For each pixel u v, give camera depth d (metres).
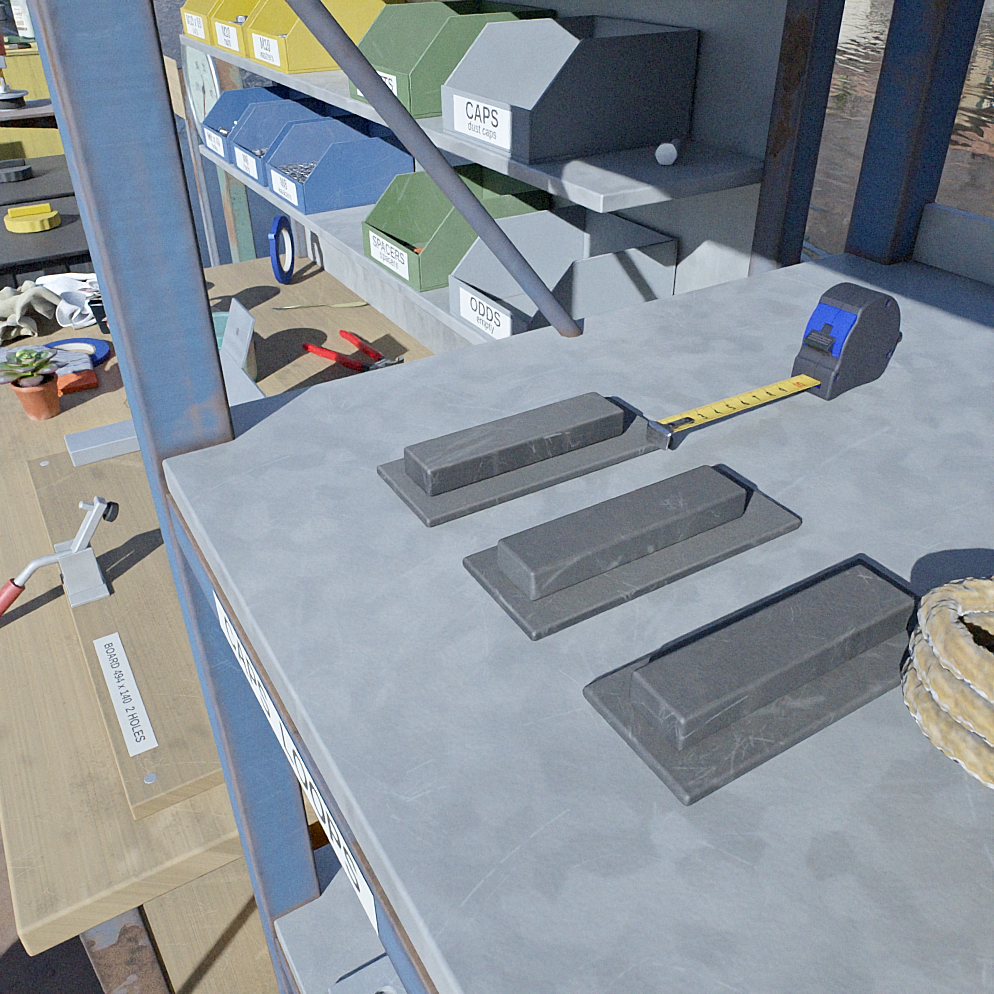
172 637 0.848
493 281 0.946
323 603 0.333
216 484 0.403
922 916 0.229
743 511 0.368
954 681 0.255
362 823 0.254
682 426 0.415
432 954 0.223
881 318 0.462
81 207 0.378
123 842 0.682
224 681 0.501
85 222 0.381
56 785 0.727
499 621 0.325
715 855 0.244
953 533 0.368
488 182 1.123
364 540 0.367
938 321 0.556
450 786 0.264
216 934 1.285
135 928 0.707
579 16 0.860
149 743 0.740
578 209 0.961
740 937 0.225
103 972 0.711
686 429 0.443
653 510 0.350
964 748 0.251
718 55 0.757
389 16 0.982
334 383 0.488
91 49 0.333
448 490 0.386
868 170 0.633
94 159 0.350
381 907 0.253
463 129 0.808
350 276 1.652
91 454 1.111
